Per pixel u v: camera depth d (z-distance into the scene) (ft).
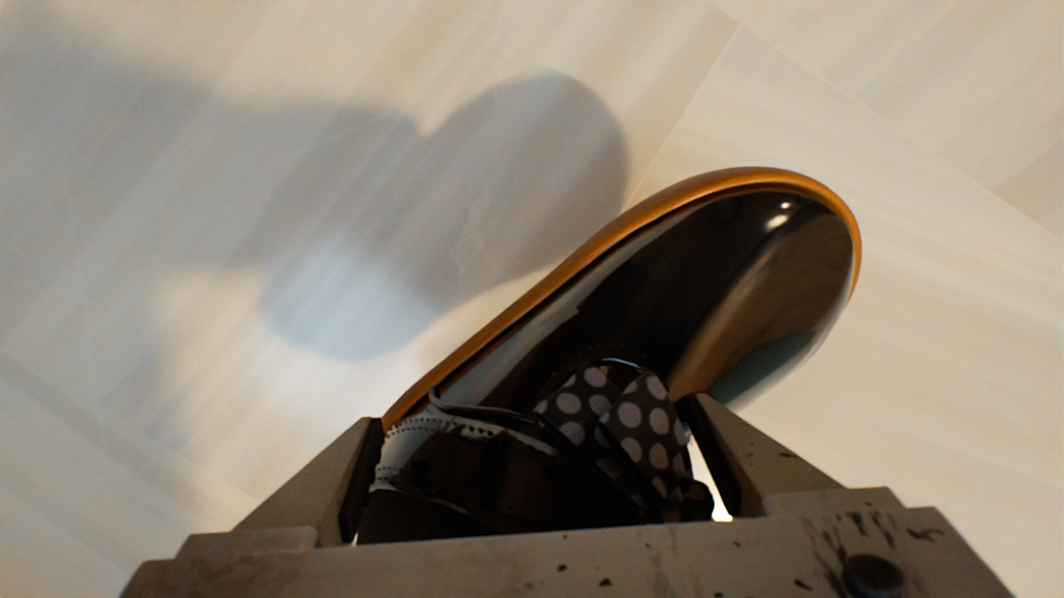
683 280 0.495
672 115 0.924
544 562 0.259
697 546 0.262
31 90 0.868
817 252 0.521
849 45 0.938
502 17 0.906
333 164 0.895
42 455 0.877
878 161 0.944
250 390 0.893
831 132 0.939
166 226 0.882
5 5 0.864
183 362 0.887
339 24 0.892
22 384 0.874
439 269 0.906
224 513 0.894
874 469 0.952
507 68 0.907
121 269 0.879
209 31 0.881
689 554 0.258
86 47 0.871
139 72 0.876
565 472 0.436
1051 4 0.957
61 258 0.874
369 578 0.256
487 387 0.509
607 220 0.920
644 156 0.922
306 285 0.895
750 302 0.498
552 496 0.427
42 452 0.877
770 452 0.394
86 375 0.879
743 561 0.253
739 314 0.495
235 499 0.894
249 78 0.885
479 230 0.909
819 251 0.522
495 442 0.456
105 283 0.878
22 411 0.874
